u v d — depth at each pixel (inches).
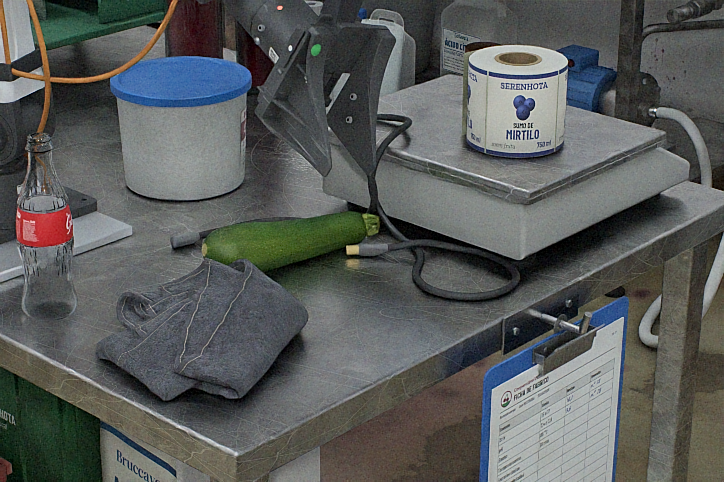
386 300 62.75
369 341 59.59
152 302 59.49
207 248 63.33
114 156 77.03
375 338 59.81
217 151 71.44
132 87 71.27
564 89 66.24
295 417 54.48
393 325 60.79
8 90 64.01
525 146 65.98
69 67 89.73
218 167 71.79
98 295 63.09
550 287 63.86
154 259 66.20
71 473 92.31
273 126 56.45
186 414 54.64
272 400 55.54
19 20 63.97
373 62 57.05
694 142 149.60
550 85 65.35
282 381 56.78
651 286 147.03
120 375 57.14
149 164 71.40
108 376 57.07
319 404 55.30
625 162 68.38
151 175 71.59
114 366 57.75
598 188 67.38
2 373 94.24
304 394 55.93
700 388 129.58
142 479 86.40
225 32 169.67
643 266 68.06
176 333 56.91
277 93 56.02
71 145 78.39
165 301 59.33
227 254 63.15
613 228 69.25
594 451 66.97
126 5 87.57
